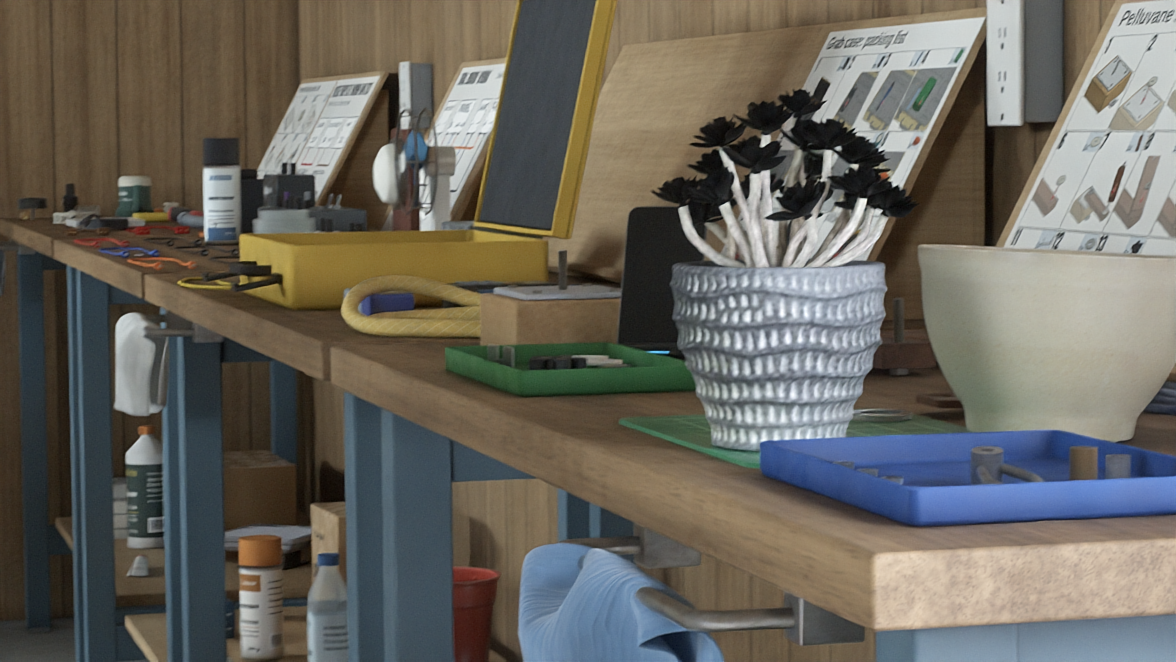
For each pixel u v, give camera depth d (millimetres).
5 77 6426
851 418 1666
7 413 6474
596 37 3074
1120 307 1642
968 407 1707
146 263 4120
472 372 2155
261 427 6621
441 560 2465
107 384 5053
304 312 2980
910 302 2787
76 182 6480
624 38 4048
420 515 2458
